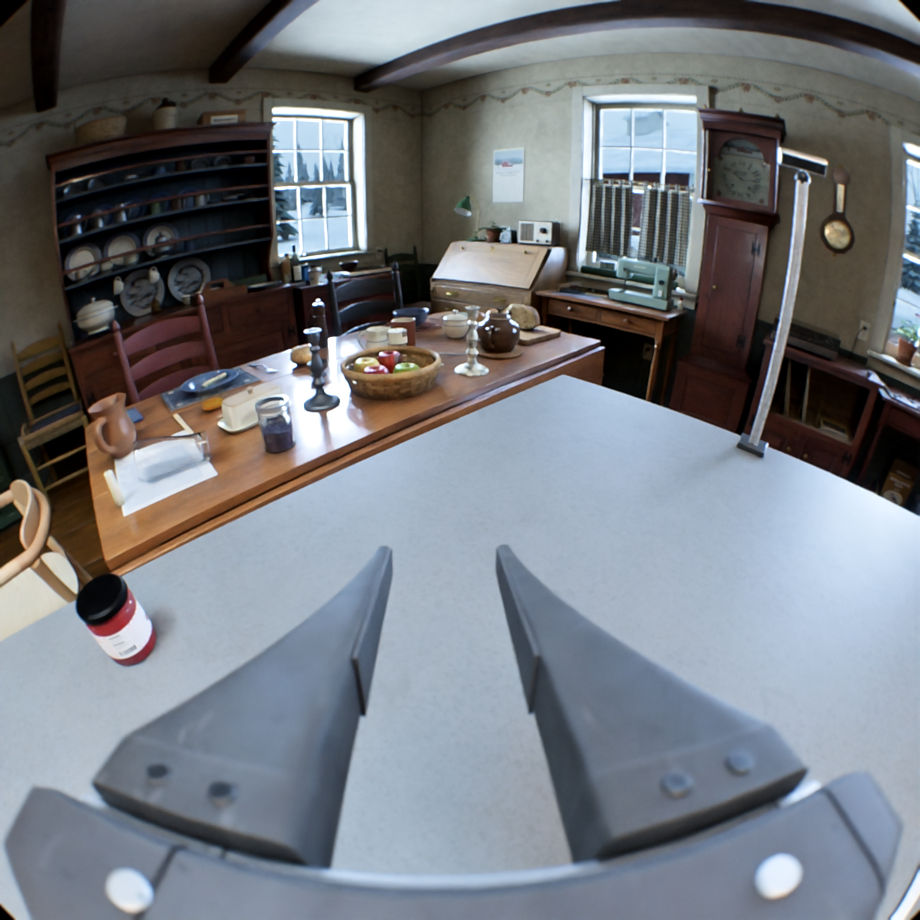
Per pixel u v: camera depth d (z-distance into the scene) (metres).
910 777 0.162
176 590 0.419
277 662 0.076
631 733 0.056
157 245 1.918
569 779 0.056
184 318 1.358
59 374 1.835
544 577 0.461
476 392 1.124
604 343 3.018
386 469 0.654
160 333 1.303
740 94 1.527
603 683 0.071
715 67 1.516
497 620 0.410
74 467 2.122
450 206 3.396
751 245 1.832
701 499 0.583
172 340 2.083
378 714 0.318
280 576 0.454
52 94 0.868
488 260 2.938
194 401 1.079
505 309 1.643
